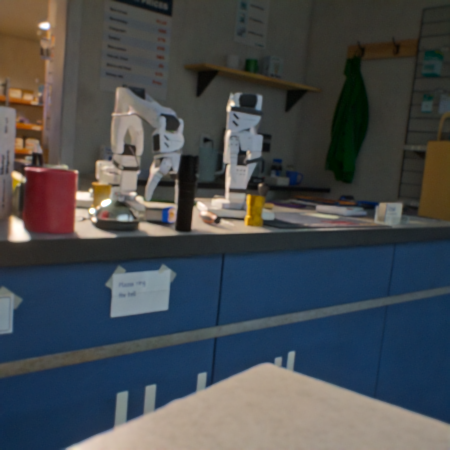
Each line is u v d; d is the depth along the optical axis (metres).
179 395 1.115
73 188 0.901
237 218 1.322
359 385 1.536
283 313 1.281
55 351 0.923
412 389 1.735
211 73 3.314
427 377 1.787
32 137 8.147
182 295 1.079
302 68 3.996
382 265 1.515
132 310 1.005
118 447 0.363
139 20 3.097
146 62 3.166
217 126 3.578
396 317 1.605
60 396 0.942
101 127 3.054
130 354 1.022
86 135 3.005
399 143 3.467
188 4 3.290
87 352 0.958
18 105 8.231
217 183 3.191
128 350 1.012
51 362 0.917
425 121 3.317
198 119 3.471
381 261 1.509
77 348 0.948
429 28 3.287
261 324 1.232
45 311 0.900
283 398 0.460
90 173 2.994
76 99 2.920
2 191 0.972
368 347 1.535
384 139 3.545
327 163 3.688
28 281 0.873
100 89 3.010
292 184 3.721
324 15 3.875
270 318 1.248
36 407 0.917
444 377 1.865
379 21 3.555
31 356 0.897
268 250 1.157
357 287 1.455
